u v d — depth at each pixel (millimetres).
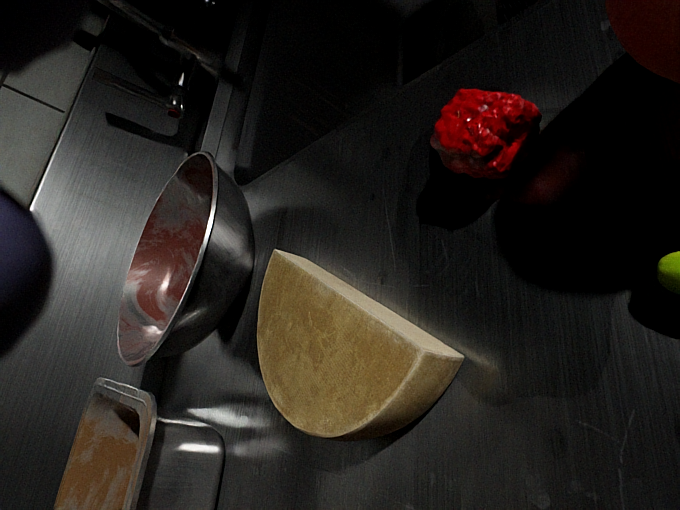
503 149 155
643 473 109
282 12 534
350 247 237
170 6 603
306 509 196
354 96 605
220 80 513
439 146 170
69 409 410
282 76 506
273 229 315
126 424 325
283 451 223
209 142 481
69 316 428
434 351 144
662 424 110
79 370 424
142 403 229
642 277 124
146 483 215
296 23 549
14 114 454
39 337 406
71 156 464
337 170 274
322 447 202
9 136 446
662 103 136
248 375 274
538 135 161
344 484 184
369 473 176
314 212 278
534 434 133
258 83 474
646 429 112
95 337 441
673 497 104
